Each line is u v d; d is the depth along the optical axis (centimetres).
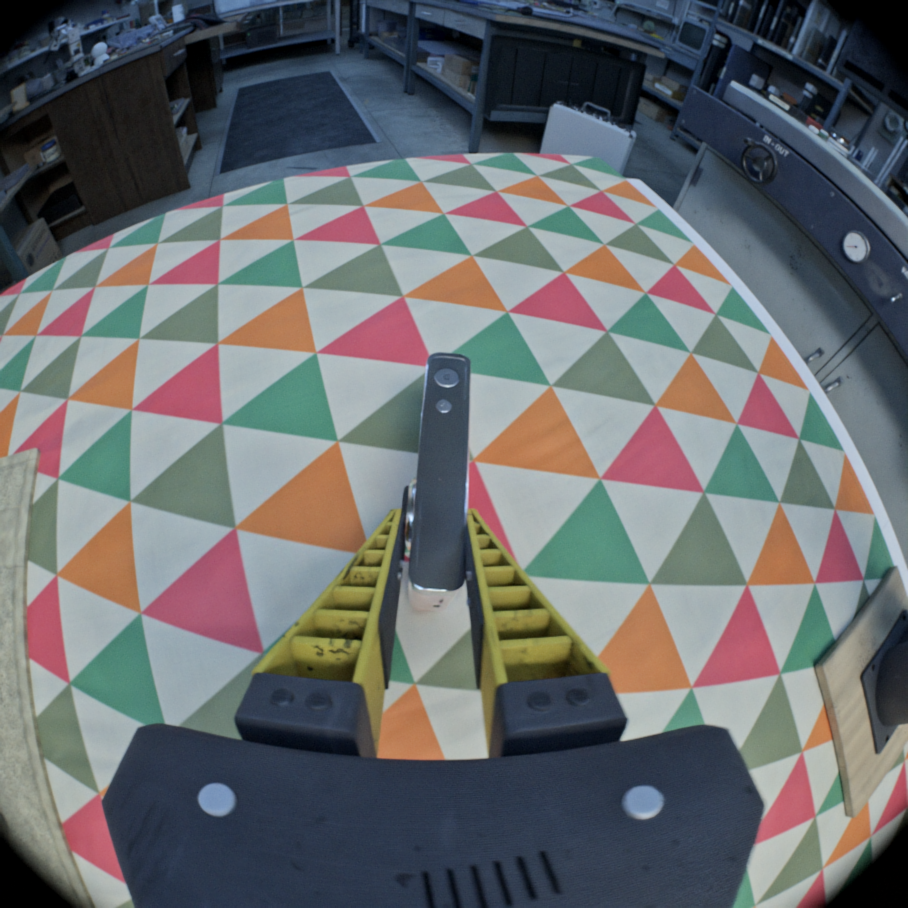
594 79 150.7
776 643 19.0
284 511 20.8
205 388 23.8
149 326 25.9
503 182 38.0
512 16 110.7
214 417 22.9
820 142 44.4
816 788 13.8
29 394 22.2
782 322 78.2
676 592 20.4
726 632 19.3
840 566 21.5
